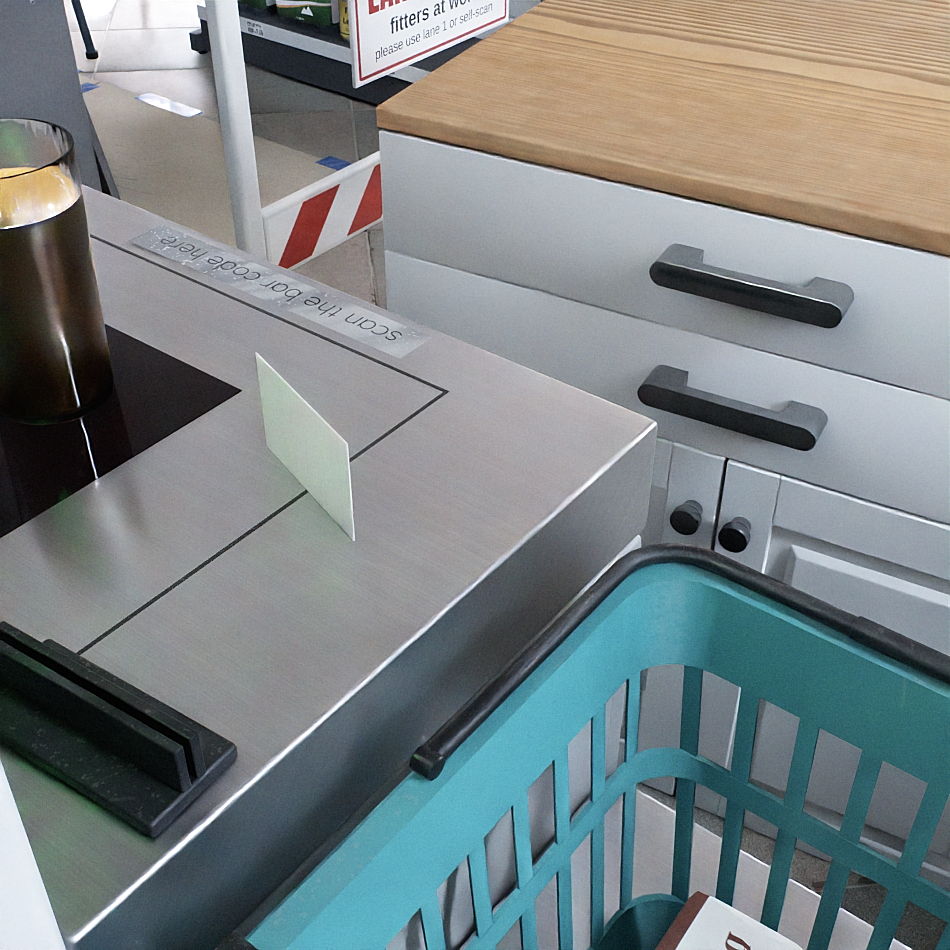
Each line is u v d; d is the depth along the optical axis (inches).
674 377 45.88
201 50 137.40
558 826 22.48
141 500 22.98
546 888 28.03
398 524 22.48
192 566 21.58
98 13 148.24
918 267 39.89
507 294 48.26
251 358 26.75
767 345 44.03
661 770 24.53
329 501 22.42
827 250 41.04
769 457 46.58
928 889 22.13
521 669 20.39
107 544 22.02
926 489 44.14
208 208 108.41
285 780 18.71
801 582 48.99
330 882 17.71
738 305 41.99
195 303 28.54
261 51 132.21
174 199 109.73
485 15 88.97
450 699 22.19
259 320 27.98
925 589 46.63
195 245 30.69
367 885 18.08
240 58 71.64
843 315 40.60
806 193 40.96
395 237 49.37
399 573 21.47
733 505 48.52
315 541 22.11
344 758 19.90
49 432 24.58
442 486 23.35
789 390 44.60
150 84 131.01
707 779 24.32
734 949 23.36
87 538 22.15
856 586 47.82
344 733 19.60
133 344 27.12
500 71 49.44
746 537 47.79
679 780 24.79
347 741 19.77
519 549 22.14
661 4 56.01
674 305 44.96
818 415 44.10
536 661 20.61
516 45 51.77
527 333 48.83
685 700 23.92
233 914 18.98
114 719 17.40
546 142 44.07
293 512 22.73
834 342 42.73
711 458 47.82
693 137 44.48
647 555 22.62
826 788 54.53
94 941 16.40
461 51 124.71
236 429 24.73
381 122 46.74
